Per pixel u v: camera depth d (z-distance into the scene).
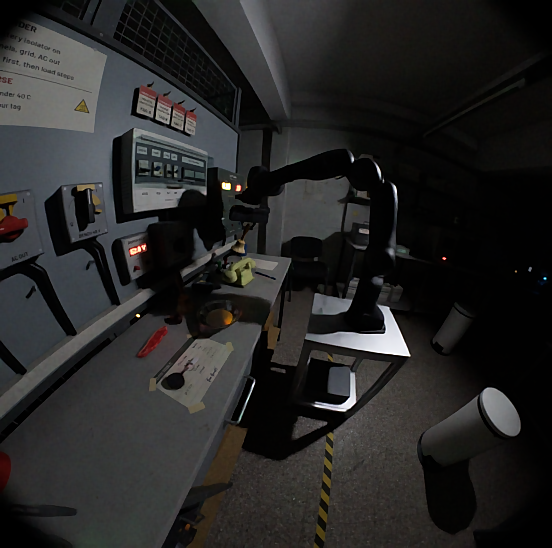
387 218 0.471
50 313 0.167
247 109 1.823
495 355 0.850
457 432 0.298
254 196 0.688
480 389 0.614
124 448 0.125
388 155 1.673
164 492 0.086
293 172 0.520
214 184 0.717
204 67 0.932
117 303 0.365
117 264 0.374
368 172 0.406
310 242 2.336
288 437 0.706
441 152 1.179
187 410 0.245
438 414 0.619
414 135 1.114
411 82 0.728
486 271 1.299
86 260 0.269
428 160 1.485
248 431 0.731
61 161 0.136
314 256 2.387
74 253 0.231
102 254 0.297
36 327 0.127
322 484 0.418
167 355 0.368
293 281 2.759
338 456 0.564
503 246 1.273
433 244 1.621
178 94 0.361
